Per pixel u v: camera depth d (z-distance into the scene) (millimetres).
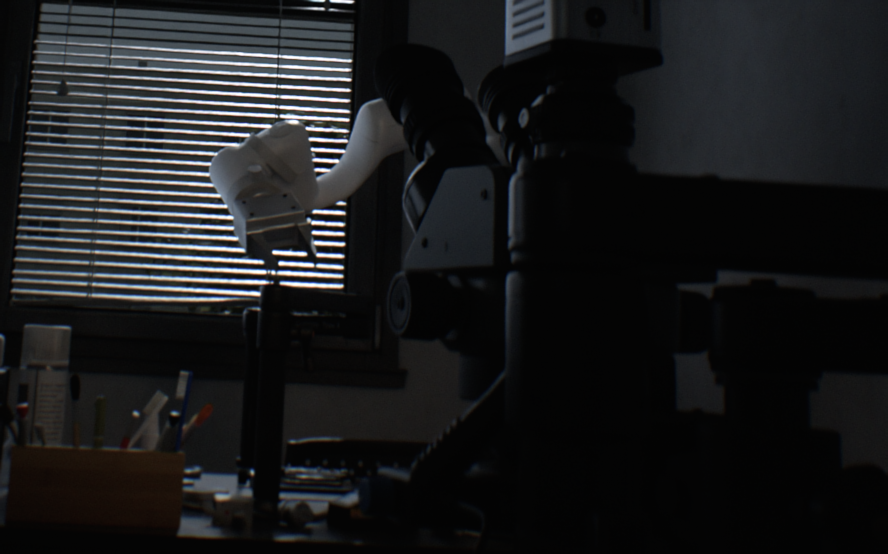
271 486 1746
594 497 414
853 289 1700
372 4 2951
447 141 748
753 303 532
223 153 2017
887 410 1599
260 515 1717
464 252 670
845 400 1702
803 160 1864
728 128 2135
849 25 1756
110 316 2775
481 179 662
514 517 640
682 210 433
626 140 678
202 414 1661
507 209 647
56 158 2852
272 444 1758
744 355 529
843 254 437
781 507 508
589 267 440
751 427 524
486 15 2980
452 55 2955
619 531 393
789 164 1907
